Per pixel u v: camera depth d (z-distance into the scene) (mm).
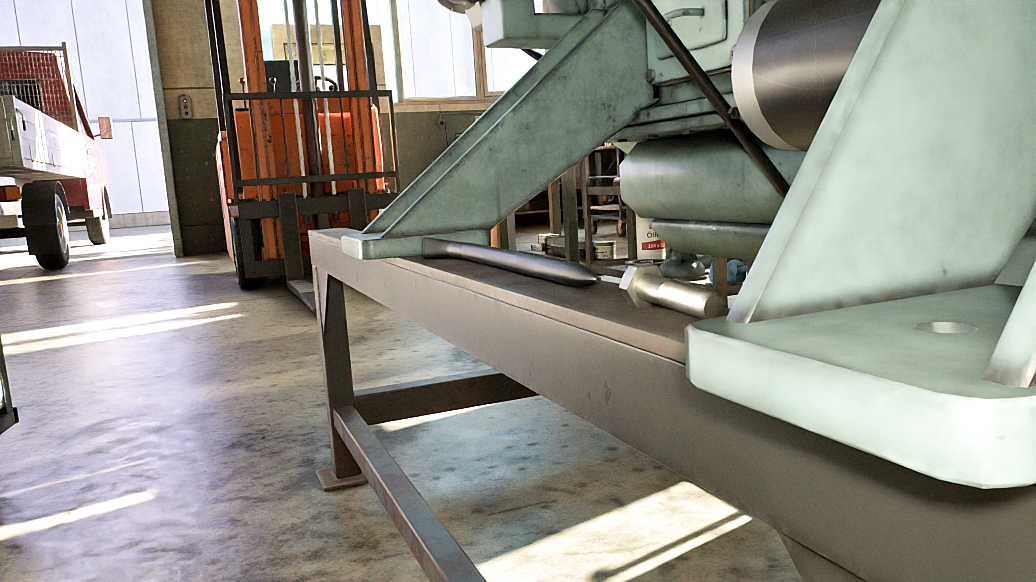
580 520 1318
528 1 1044
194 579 1201
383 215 955
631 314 436
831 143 291
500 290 571
